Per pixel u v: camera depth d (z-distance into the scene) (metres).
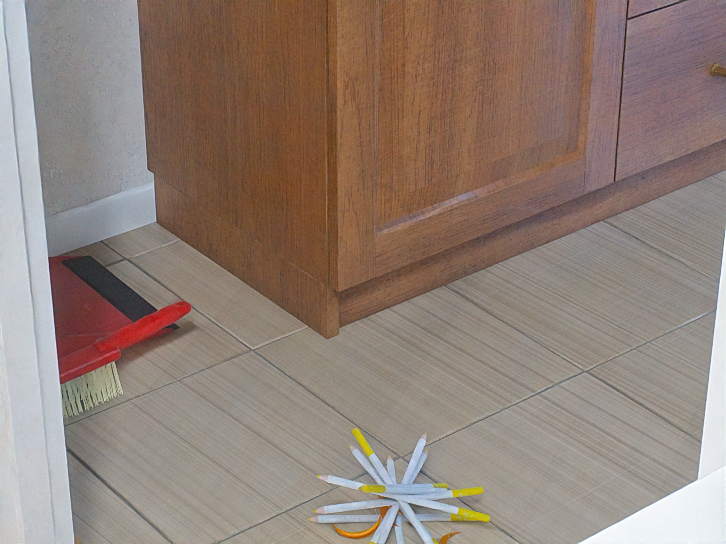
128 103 2.645
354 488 2.071
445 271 2.577
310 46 2.283
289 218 2.445
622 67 2.593
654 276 2.612
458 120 2.426
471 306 2.540
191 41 2.503
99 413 2.315
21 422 1.684
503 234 2.623
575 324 2.501
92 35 2.561
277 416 2.310
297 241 2.447
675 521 0.577
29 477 1.716
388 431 2.284
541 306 2.541
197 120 2.555
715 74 2.719
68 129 2.598
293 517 2.135
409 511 2.077
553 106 2.532
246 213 2.529
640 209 2.784
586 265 2.638
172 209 2.690
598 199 2.726
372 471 2.137
